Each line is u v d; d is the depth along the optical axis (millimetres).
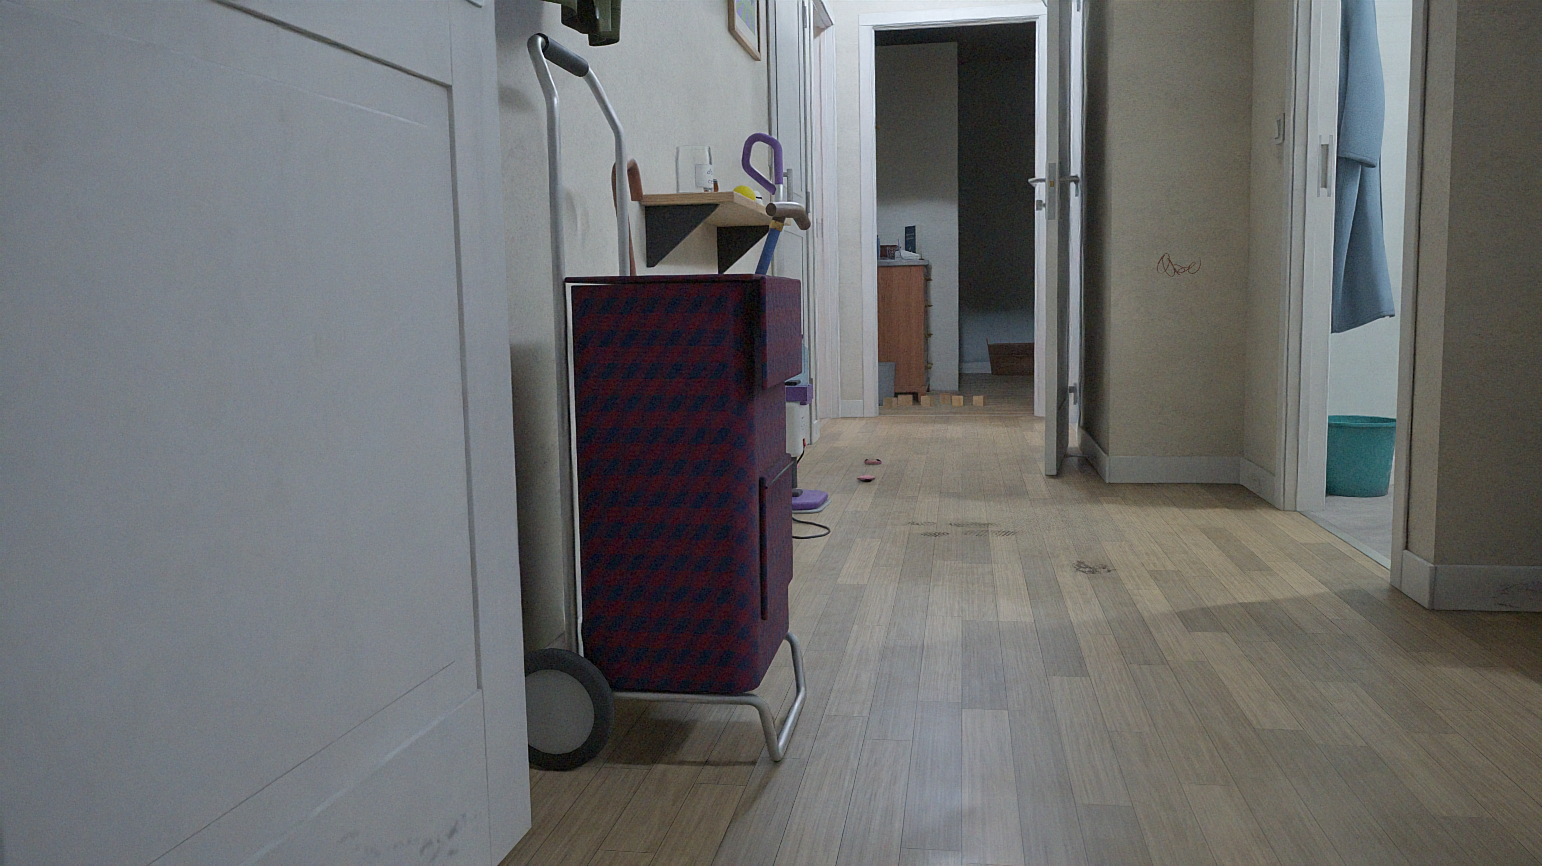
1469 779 1469
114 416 728
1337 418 3649
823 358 6068
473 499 1219
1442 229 2198
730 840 1345
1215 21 3631
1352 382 3684
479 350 1231
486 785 1249
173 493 780
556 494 1878
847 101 5978
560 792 1488
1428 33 2261
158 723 766
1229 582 2490
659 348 1490
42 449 673
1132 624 2189
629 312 1491
